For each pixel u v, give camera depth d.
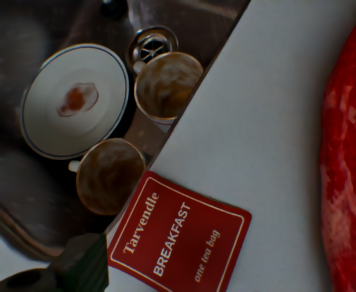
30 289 0.062
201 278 0.136
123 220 0.159
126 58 0.418
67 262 0.075
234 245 0.140
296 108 0.155
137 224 0.155
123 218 0.160
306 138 0.149
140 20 0.433
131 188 0.348
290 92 0.159
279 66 0.165
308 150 0.147
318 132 0.148
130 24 0.436
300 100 0.156
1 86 0.405
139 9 0.440
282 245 0.138
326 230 0.124
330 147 0.130
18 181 0.274
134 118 0.384
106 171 0.325
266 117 0.159
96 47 0.421
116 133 0.385
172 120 0.267
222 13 0.387
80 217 0.272
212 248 0.140
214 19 0.392
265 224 0.143
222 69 0.175
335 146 0.129
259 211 0.145
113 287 0.155
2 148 0.348
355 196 0.121
